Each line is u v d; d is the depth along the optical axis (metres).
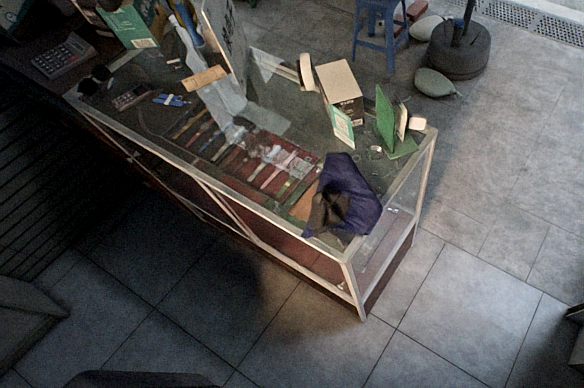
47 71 1.133
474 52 2.308
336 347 1.668
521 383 1.586
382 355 1.649
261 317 1.737
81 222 1.918
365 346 1.668
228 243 1.924
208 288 1.809
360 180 0.918
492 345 1.662
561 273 1.820
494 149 2.195
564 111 2.332
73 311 1.764
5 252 1.657
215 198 1.128
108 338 1.701
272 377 1.612
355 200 0.904
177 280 1.831
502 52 2.607
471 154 2.180
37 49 1.211
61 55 1.168
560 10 2.827
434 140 1.058
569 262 1.847
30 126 1.507
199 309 1.760
